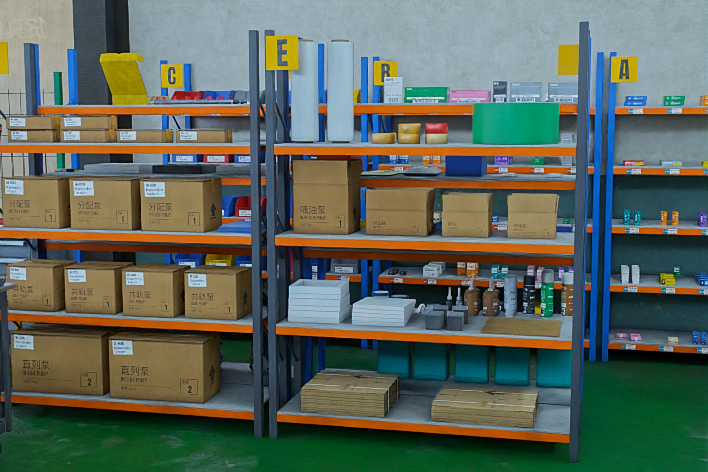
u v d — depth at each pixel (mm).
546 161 6915
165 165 5573
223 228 4950
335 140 4840
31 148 5089
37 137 5187
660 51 6655
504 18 6875
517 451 4753
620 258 6869
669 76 6659
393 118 7140
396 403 5067
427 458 4656
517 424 4665
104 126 5086
